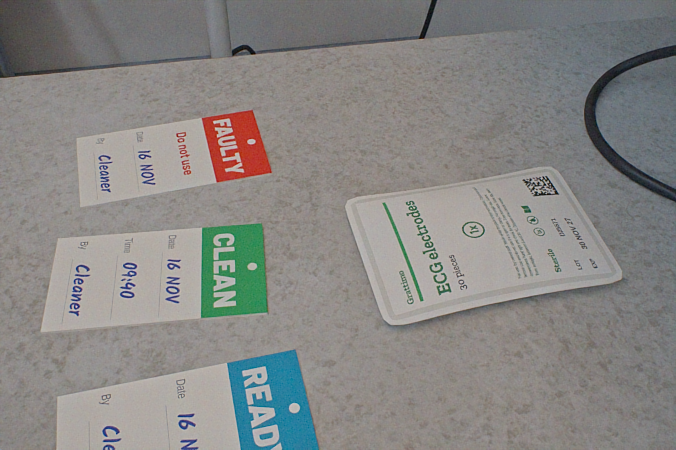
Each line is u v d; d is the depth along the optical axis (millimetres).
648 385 333
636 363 341
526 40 519
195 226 393
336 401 324
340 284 368
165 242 382
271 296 362
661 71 498
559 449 311
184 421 314
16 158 425
